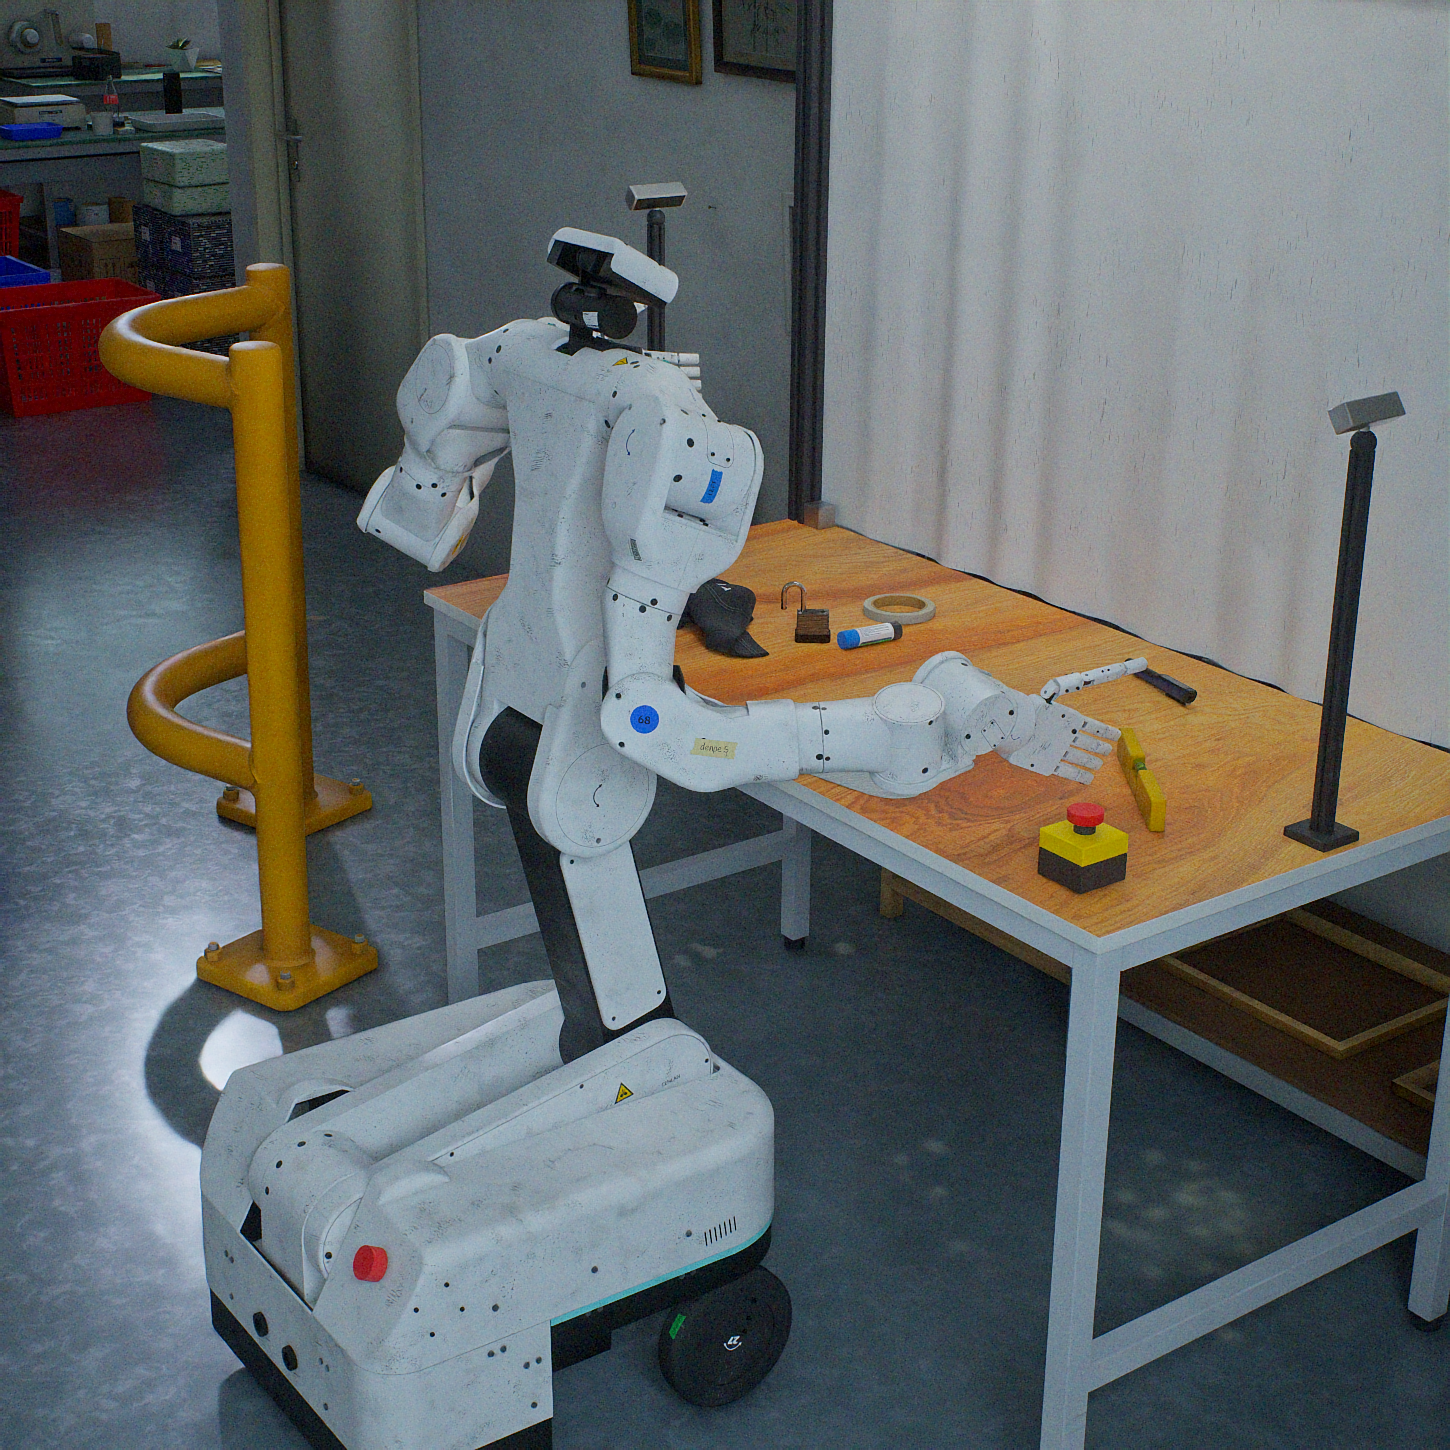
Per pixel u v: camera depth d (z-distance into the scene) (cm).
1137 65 307.5
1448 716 287.9
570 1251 263.3
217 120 841.0
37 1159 340.4
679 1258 273.6
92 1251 318.6
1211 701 303.8
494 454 286.9
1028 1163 341.9
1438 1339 302.8
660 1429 284.2
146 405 783.0
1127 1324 268.6
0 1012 382.3
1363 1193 335.2
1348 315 286.7
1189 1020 347.8
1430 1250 300.1
